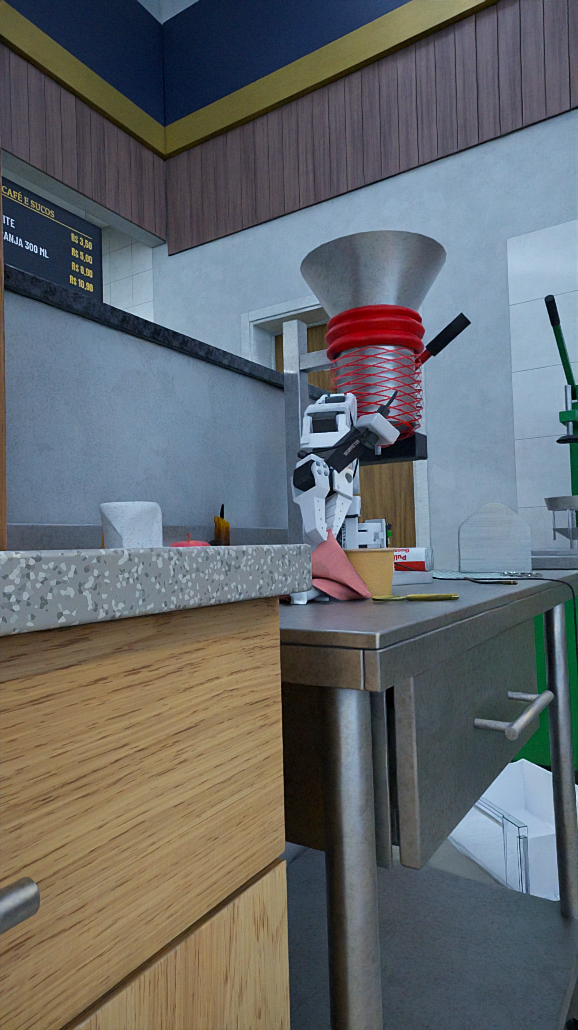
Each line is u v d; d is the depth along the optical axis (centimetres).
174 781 33.2
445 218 305.5
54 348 95.2
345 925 46.7
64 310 97.0
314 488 70.6
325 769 48.1
